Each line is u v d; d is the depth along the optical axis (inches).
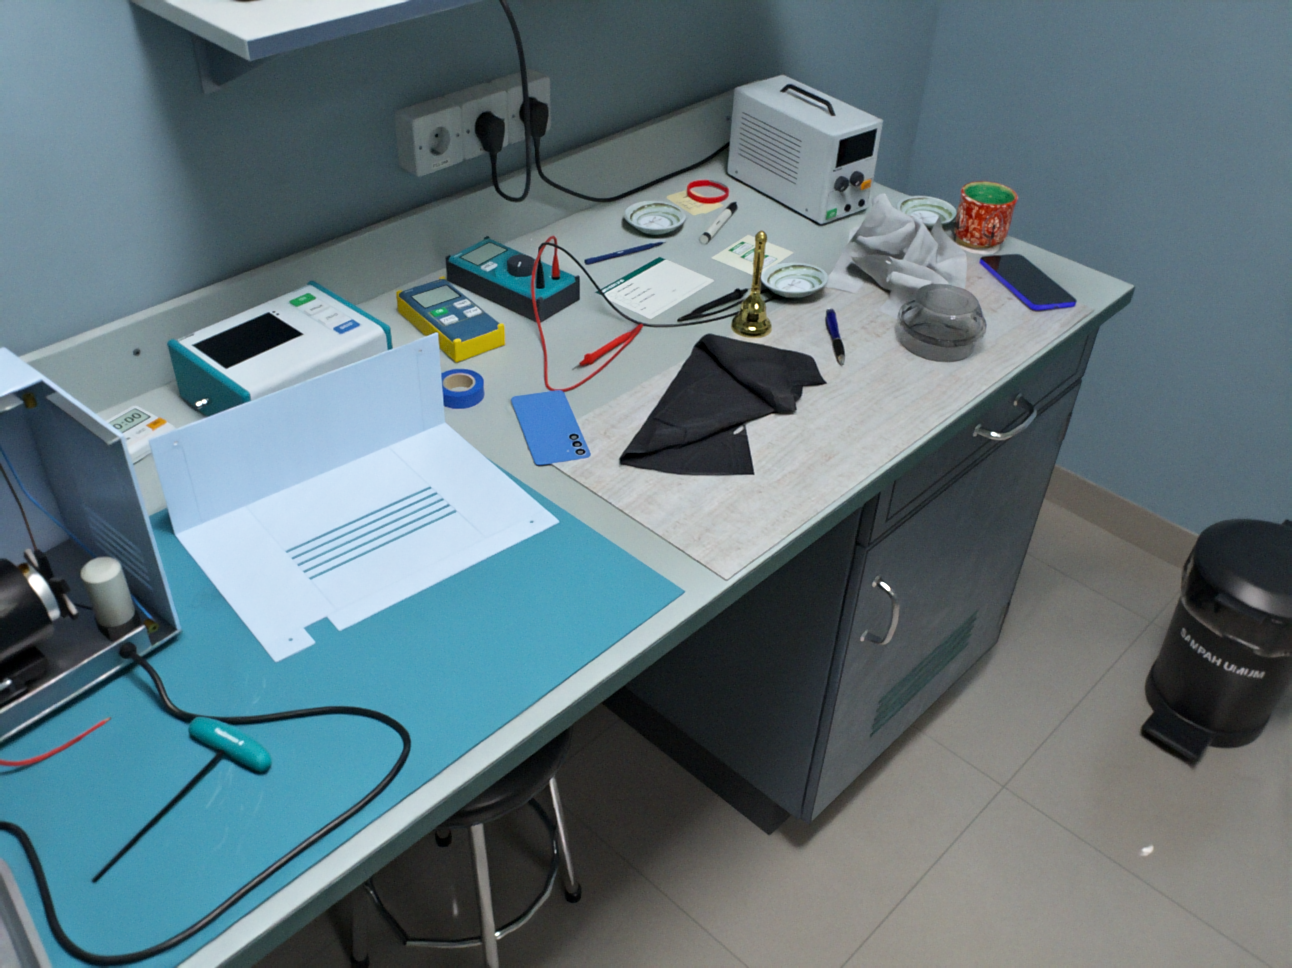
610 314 65.83
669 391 59.34
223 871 38.16
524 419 57.67
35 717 41.84
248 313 58.22
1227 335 92.39
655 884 78.40
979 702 91.59
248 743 41.22
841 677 68.65
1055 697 92.27
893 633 66.32
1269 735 90.14
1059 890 79.18
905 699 80.28
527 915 67.48
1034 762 87.33
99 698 43.41
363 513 51.82
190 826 39.40
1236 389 93.80
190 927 36.35
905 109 100.70
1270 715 89.61
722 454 56.04
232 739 41.33
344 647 45.82
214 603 47.36
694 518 52.53
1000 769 86.72
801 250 72.43
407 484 53.47
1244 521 85.48
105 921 36.66
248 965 36.98
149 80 52.45
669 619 47.85
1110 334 99.34
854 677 70.40
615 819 82.18
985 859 80.81
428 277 68.23
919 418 59.05
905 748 87.88
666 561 50.49
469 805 57.60
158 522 50.96
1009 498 76.20
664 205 74.72
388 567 49.25
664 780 84.86
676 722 83.42
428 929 75.33
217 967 35.93
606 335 64.14
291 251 62.12
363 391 52.96
